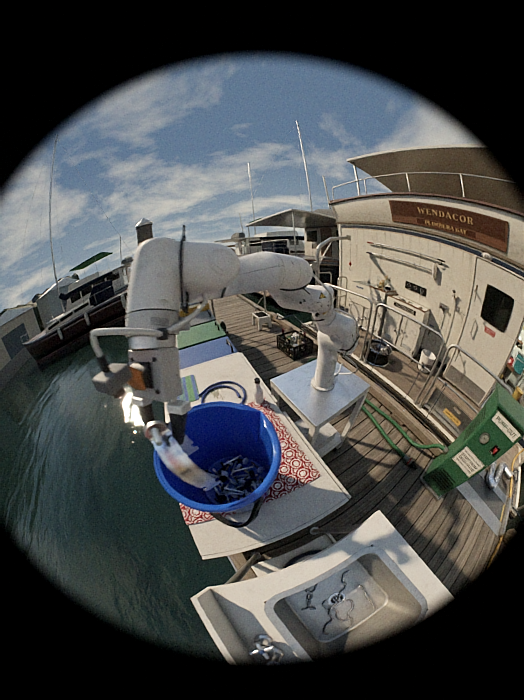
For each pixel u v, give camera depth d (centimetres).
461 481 36.1
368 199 172.4
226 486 42.6
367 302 258.9
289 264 33.3
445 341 161.3
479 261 56.2
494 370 70.0
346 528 34.0
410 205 112.6
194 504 21.6
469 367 114.4
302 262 37.2
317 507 37.6
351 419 100.3
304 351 238.9
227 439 49.6
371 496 83.7
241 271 33.7
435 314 168.7
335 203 240.5
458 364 133.8
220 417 44.2
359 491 90.8
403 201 118.0
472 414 95.7
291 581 13.8
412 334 195.8
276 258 31.1
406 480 82.5
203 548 26.1
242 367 98.9
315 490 42.8
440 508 42.3
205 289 22.8
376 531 20.8
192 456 43.6
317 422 70.5
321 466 49.9
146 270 16.0
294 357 234.5
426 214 99.3
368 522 24.2
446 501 43.6
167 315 18.4
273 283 33.3
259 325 310.9
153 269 16.3
